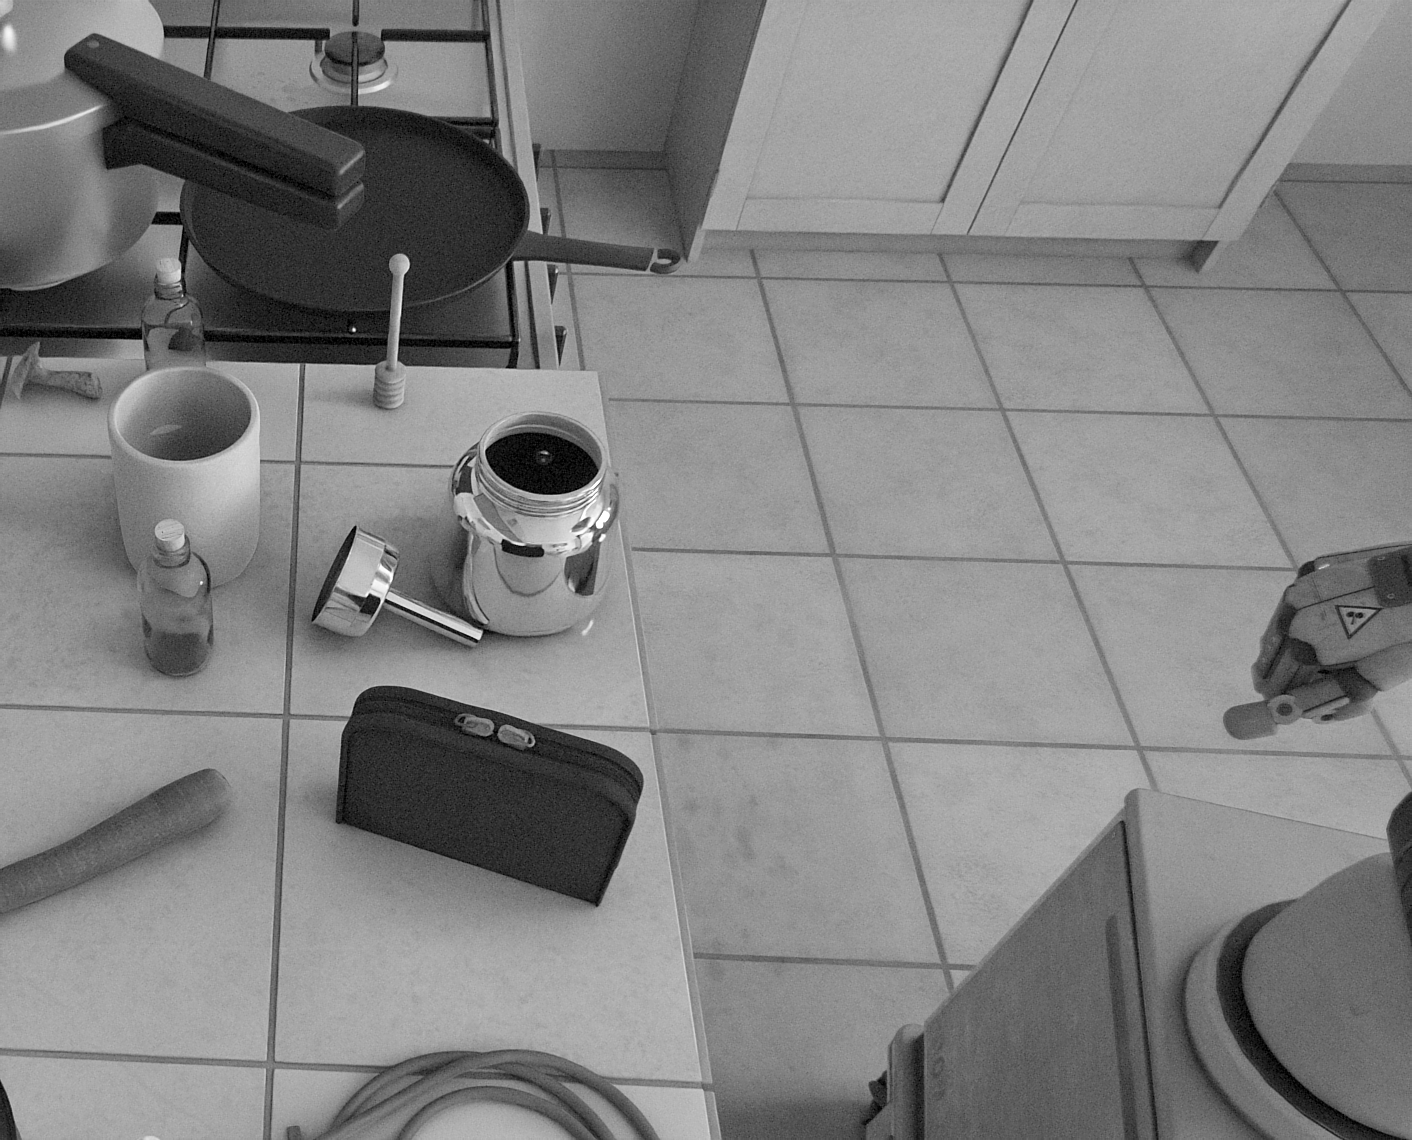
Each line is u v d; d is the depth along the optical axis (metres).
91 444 0.893
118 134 0.913
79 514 0.856
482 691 0.770
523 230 1.003
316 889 0.696
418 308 0.960
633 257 0.967
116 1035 0.651
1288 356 2.285
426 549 0.834
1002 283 2.410
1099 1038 1.018
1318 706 0.653
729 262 2.456
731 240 2.465
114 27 0.932
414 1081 0.636
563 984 0.663
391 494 0.863
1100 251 2.442
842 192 2.316
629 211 2.552
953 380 2.260
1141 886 1.005
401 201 1.043
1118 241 2.424
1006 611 1.965
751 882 1.710
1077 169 2.260
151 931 0.683
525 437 0.790
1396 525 2.054
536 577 0.746
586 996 0.660
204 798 0.699
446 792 0.657
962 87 2.161
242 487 0.765
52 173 0.921
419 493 0.863
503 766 0.628
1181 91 2.147
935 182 2.292
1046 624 1.950
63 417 0.909
